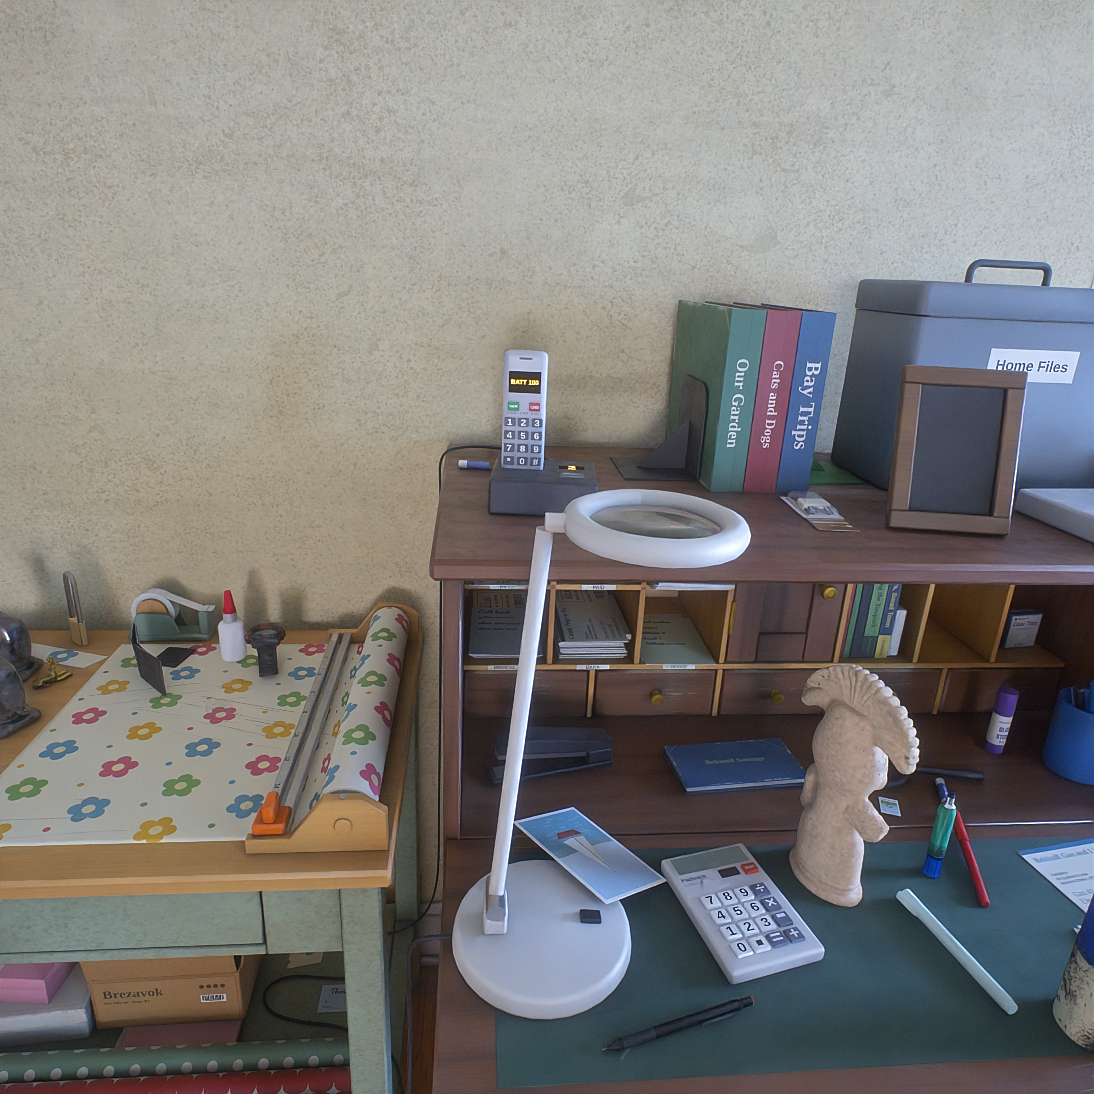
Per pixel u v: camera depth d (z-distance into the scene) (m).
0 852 0.765
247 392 1.154
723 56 1.058
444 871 0.797
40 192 1.041
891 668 1.099
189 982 1.156
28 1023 1.136
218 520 1.217
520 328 1.157
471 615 1.133
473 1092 0.584
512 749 0.639
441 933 0.723
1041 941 0.743
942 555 0.779
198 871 0.753
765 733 1.062
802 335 0.912
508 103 1.054
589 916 0.713
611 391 1.202
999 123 1.118
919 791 0.955
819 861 0.780
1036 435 0.998
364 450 1.199
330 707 1.039
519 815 0.880
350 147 1.055
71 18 0.978
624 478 1.007
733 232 1.137
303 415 1.173
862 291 1.062
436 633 1.317
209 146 1.040
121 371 1.128
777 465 0.964
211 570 1.244
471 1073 0.597
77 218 1.055
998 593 1.090
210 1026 1.181
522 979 0.654
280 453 1.189
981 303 0.931
